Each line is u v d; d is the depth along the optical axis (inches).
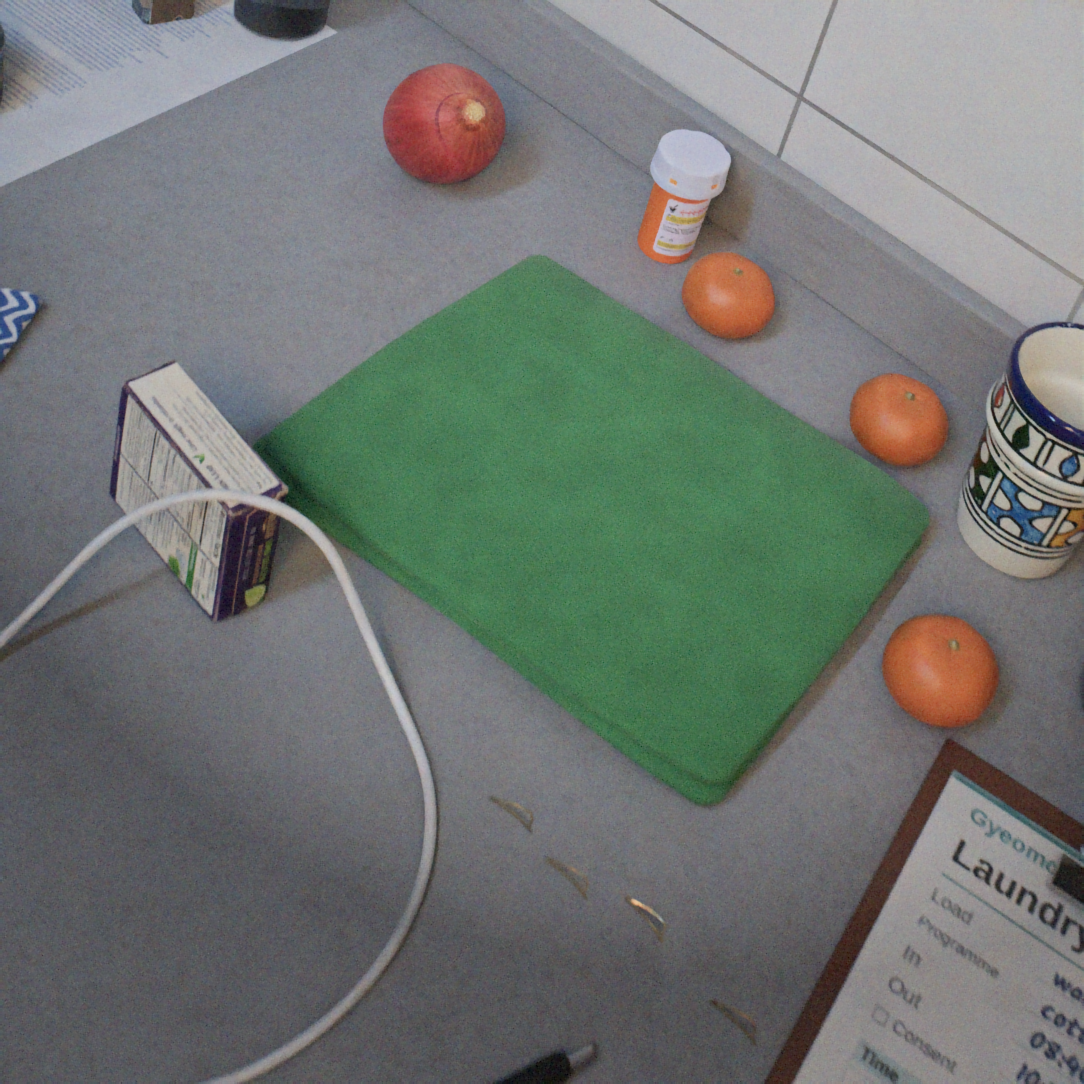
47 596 26.05
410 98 36.65
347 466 29.81
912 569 32.54
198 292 33.48
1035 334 32.50
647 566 29.84
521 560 29.20
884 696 29.88
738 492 31.85
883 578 31.26
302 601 28.26
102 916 23.24
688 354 34.66
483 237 37.19
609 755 27.42
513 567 29.04
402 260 35.87
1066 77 33.86
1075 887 27.43
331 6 43.02
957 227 36.71
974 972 25.84
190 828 24.58
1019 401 31.08
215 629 27.38
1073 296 35.46
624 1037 23.79
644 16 40.31
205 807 24.90
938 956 25.90
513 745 27.10
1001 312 36.19
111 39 39.42
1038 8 33.74
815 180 38.73
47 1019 21.99
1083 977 26.27
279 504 26.30
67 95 37.34
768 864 26.59
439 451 30.72
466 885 24.99
